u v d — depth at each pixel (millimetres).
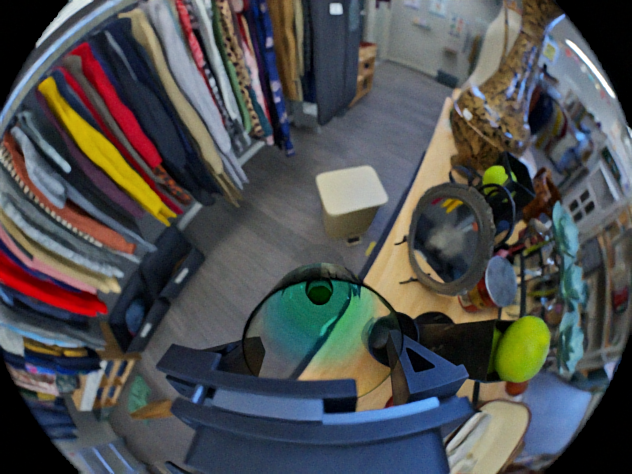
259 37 651
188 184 803
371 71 2043
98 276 510
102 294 983
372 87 2526
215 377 58
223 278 1407
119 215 744
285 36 715
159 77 432
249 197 1709
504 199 241
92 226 428
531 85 158
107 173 456
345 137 1980
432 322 313
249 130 958
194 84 523
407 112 2198
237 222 1607
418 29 2234
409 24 2239
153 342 1178
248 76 742
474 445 159
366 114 2170
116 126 375
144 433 739
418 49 2634
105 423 614
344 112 2104
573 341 86
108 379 774
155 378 1038
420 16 1947
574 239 158
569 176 1195
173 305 1321
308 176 1766
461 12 1350
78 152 292
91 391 529
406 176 1715
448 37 1997
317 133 2025
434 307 334
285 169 1822
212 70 603
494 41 338
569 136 1177
